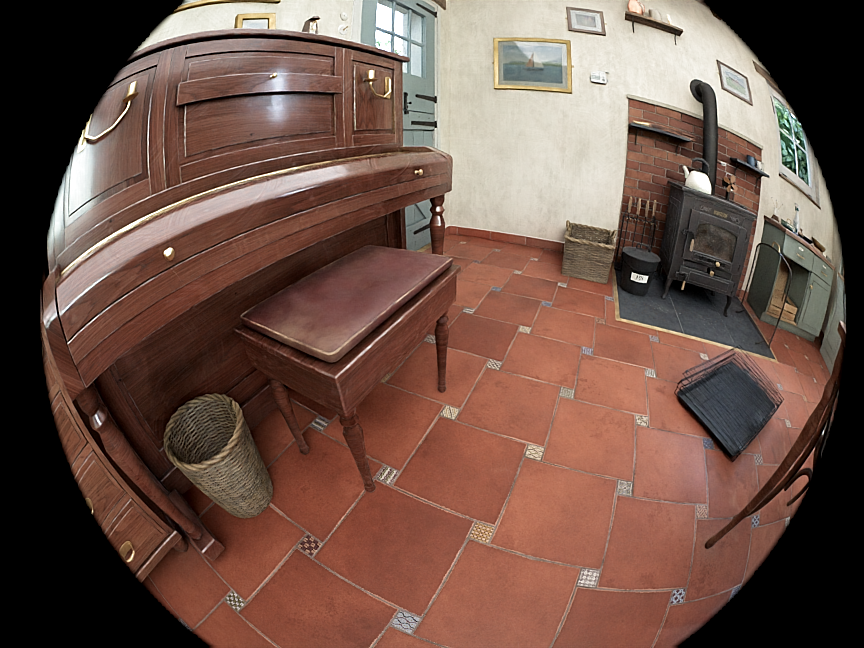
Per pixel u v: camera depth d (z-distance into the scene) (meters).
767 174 1.224
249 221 0.531
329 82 0.808
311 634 0.400
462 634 0.448
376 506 0.771
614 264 2.280
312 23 0.860
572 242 1.993
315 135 0.876
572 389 1.174
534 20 1.687
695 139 1.595
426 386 1.206
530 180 2.401
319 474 0.847
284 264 0.956
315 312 0.653
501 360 1.340
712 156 1.427
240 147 0.651
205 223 0.441
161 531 0.407
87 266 0.237
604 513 0.710
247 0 0.564
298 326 0.609
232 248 0.512
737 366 1.137
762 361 1.182
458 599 0.538
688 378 1.085
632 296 1.856
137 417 0.513
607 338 1.465
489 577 0.589
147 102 0.329
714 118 1.272
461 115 2.366
